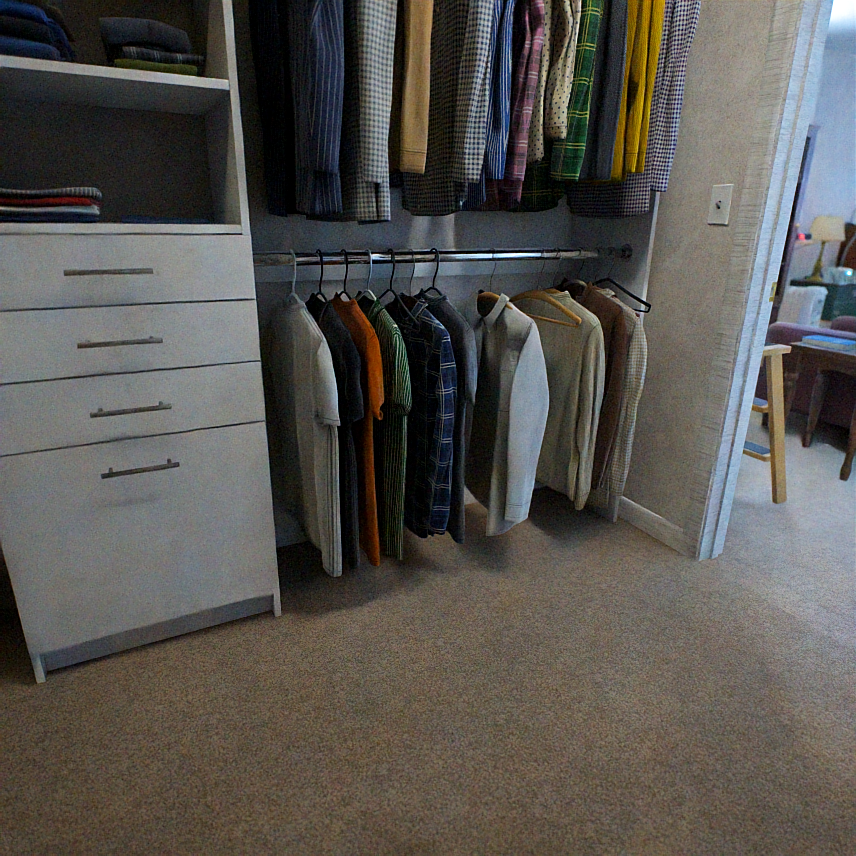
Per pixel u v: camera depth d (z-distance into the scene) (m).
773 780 1.260
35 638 1.442
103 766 1.273
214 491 1.537
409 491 1.941
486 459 2.096
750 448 2.484
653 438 2.179
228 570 1.622
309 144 1.315
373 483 1.631
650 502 2.235
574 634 1.697
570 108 1.564
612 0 1.564
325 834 1.138
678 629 1.723
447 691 1.486
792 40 1.561
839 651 1.643
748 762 1.301
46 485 1.352
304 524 1.826
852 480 2.742
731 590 1.910
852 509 2.463
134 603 1.529
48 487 1.355
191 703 1.440
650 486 2.224
